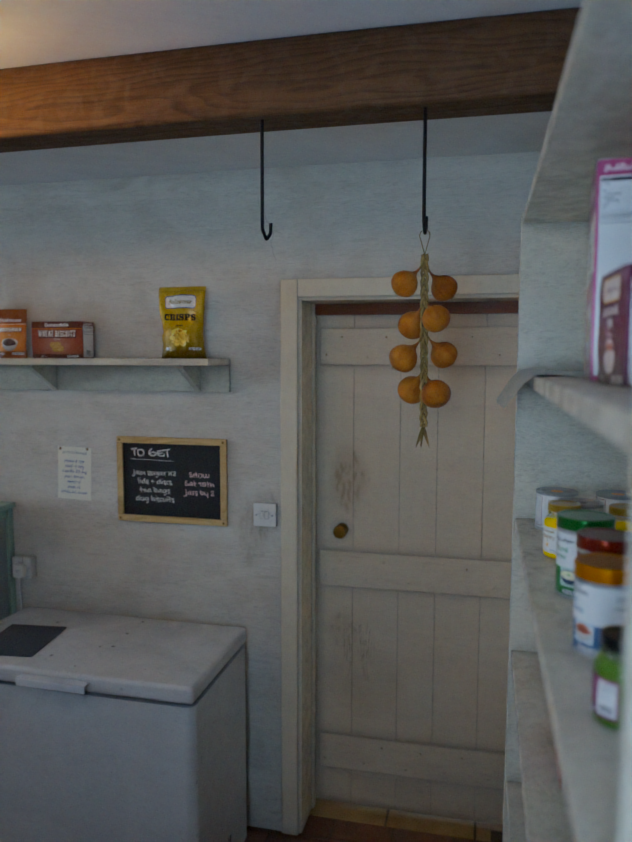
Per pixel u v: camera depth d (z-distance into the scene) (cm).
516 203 233.2
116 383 270.2
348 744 284.1
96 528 280.2
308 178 248.4
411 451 270.1
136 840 219.0
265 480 261.9
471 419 263.8
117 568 279.6
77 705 219.6
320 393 276.4
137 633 251.1
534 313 155.0
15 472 286.6
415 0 132.3
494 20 137.0
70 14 137.7
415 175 239.9
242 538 266.1
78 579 284.1
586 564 84.9
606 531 98.2
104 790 220.1
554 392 78.5
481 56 138.1
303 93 146.8
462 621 271.2
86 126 158.9
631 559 35.0
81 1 132.6
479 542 267.1
